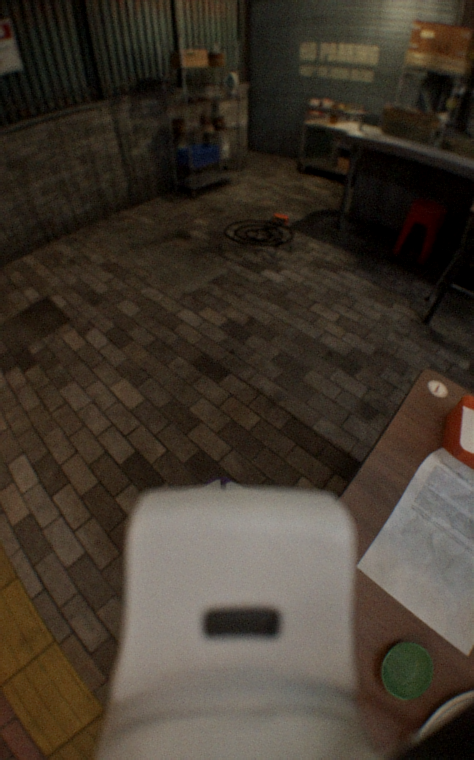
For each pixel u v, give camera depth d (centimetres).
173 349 172.5
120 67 220.8
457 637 31.9
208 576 7.2
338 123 228.0
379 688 29.4
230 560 7.3
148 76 243.2
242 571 7.2
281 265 225.8
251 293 203.6
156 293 207.4
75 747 63.6
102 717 71.0
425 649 31.7
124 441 136.4
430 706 26.8
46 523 112.6
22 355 174.1
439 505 44.2
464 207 195.0
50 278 228.8
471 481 45.6
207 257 236.1
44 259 250.8
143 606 7.1
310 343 172.1
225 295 203.1
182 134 282.2
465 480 46.0
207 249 244.4
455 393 58.1
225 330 180.9
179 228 273.0
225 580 7.2
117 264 235.9
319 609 7.2
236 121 338.0
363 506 45.3
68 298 209.2
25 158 210.7
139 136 269.8
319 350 168.5
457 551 39.4
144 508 7.9
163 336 179.4
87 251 253.9
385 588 37.4
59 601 94.3
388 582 37.9
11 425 142.5
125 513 115.9
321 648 7.0
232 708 5.7
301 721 5.5
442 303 195.1
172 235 264.6
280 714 5.6
